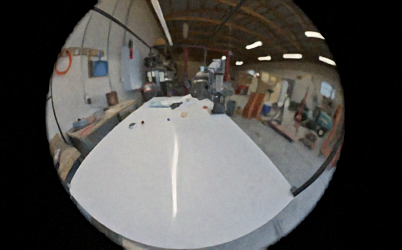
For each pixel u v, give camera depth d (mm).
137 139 391
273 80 4463
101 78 640
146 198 155
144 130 473
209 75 333
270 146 1289
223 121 598
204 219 119
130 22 786
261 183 185
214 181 222
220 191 190
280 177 178
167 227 93
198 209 145
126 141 365
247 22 2638
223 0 1033
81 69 308
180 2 1371
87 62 363
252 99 2237
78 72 285
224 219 113
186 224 106
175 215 126
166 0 1135
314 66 1510
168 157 309
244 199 154
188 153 335
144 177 216
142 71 1760
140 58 1559
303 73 2552
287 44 2349
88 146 265
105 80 716
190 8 1784
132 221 79
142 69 1745
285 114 2889
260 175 213
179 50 6286
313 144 842
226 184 208
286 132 1478
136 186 180
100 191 109
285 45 2546
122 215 82
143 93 1331
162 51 2827
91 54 370
